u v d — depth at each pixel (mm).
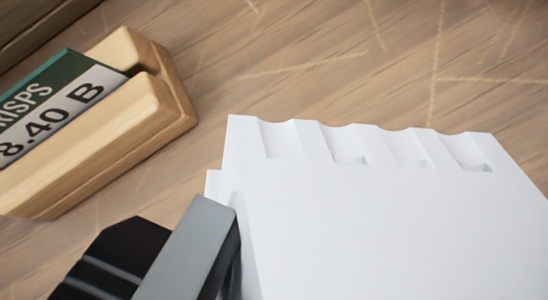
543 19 228
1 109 243
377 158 90
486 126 229
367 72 249
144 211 278
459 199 84
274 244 71
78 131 262
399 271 70
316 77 257
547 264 74
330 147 91
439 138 98
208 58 278
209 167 269
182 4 287
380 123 244
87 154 259
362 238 74
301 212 76
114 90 262
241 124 93
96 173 274
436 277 70
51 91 246
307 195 80
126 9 299
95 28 304
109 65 261
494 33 233
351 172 86
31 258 297
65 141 264
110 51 262
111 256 74
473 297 68
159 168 278
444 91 237
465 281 70
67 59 234
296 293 65
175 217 271
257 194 78
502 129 227
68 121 267
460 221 79
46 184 265
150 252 77
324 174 84
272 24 268
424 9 245
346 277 68
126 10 299
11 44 305
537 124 223
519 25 230
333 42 257
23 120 254
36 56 315
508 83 229
